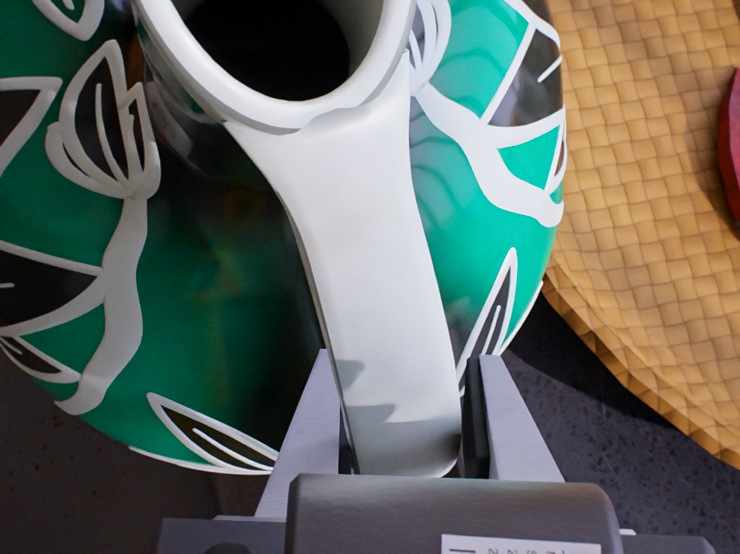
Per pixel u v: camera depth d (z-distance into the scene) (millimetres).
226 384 322
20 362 343
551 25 338
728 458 551
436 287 247
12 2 305
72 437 1485
